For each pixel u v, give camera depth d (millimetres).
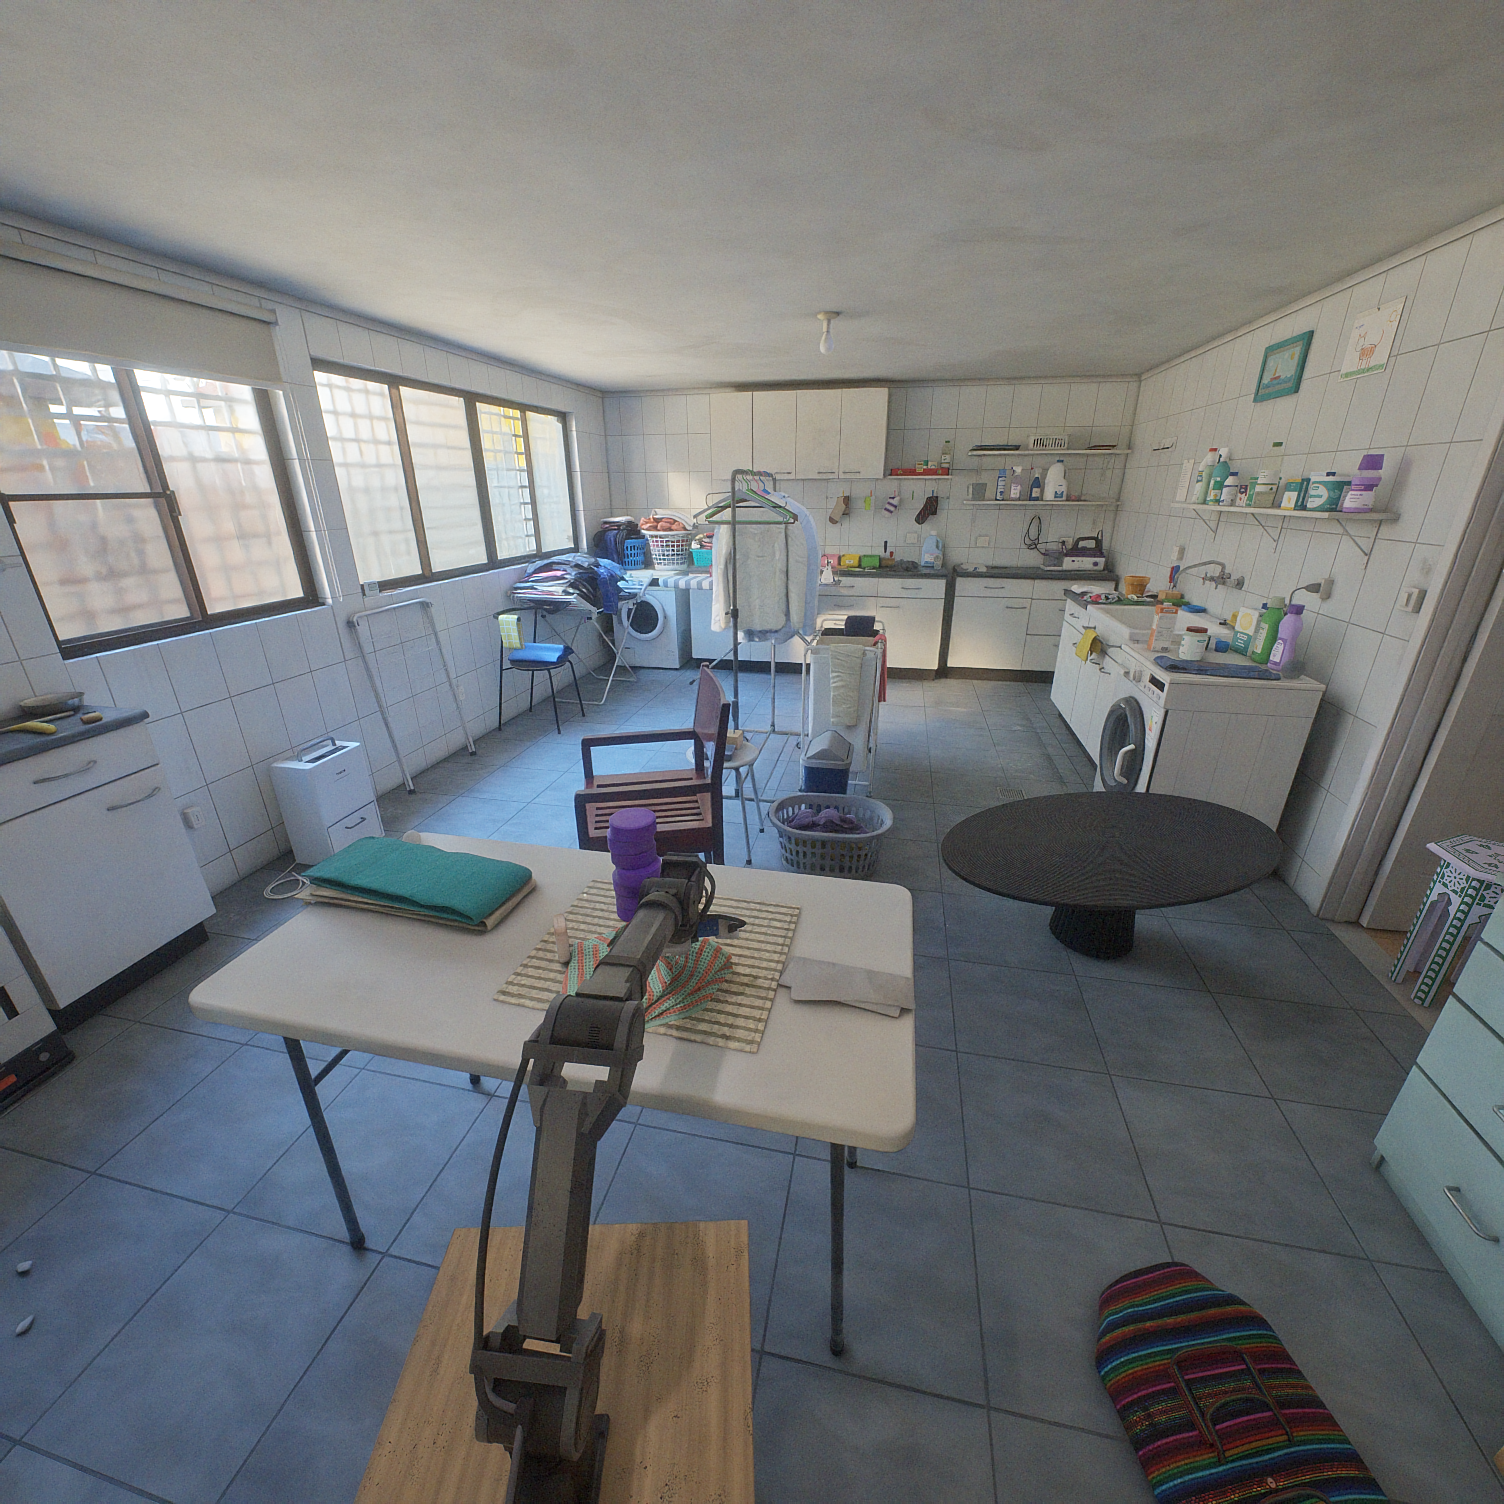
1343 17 1126
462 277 2554
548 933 1228
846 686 3122
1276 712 2438
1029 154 1624
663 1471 579
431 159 1632
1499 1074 1238
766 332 3513
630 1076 601
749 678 5633
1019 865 2081
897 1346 1238
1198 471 3778
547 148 1588
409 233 2105
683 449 5684
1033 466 5182
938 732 4373
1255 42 1197
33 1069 1772
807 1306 1301
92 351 2077
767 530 3217
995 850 2171
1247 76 1299
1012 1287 1329
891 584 5259
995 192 1838
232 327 2510
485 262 2389
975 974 2198
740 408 5186
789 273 2544
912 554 5618
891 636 5413
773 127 1503
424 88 1338
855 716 3163
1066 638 4344
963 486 5340
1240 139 1540
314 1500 1040
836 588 5361
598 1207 1486
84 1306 1292
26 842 1778
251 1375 1193
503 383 4271
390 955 1176
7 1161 1576
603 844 2134
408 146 1567
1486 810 2182
